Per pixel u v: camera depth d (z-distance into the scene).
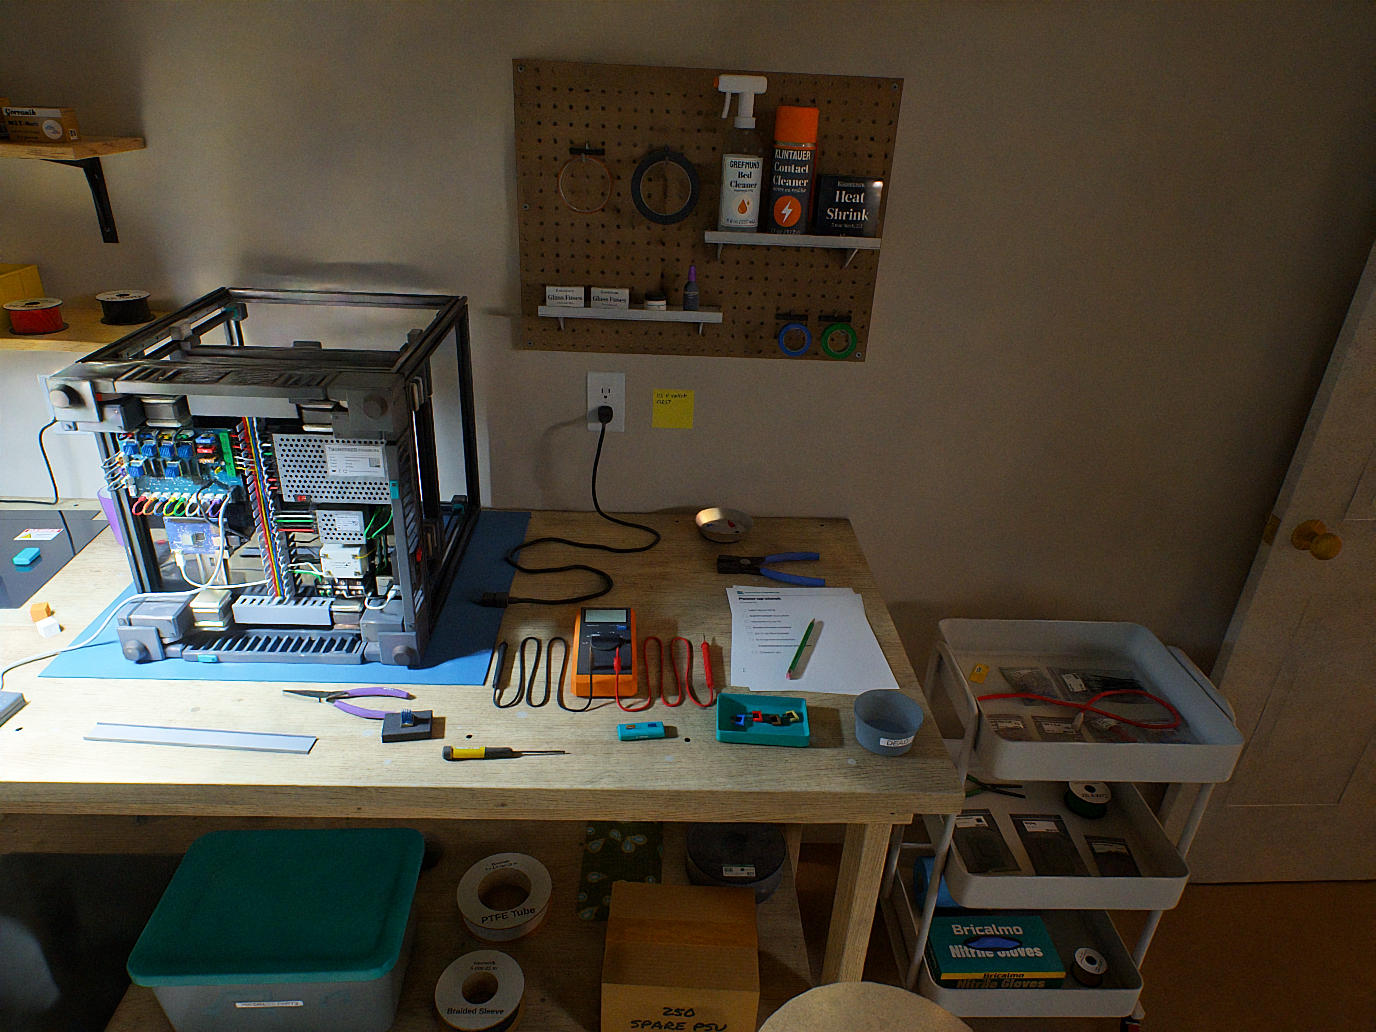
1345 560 1.713
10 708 1.146
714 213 1.494
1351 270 1.591
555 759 1.122
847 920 1.364
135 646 1.235
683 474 1.734
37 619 1.335
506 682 1.257
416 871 1.554
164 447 1.161
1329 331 1.640
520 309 1.582
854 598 1.498
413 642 1.257
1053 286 1.589
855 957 1.394
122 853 1.806
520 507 1.756
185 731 1.135
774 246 1.521
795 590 1.512
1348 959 1.946
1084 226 1.544
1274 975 1.902
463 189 1.490
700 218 1.497
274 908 1.474
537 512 1.733
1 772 1.061
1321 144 1.495
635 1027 1.477
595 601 1.456
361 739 1.139
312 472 1.181
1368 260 1.481
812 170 1.407
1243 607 1.766
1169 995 1.849
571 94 1.407
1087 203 1.527
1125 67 1.434
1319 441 1.594
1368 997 1.865
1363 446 1.604
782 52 1.411
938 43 1.412
